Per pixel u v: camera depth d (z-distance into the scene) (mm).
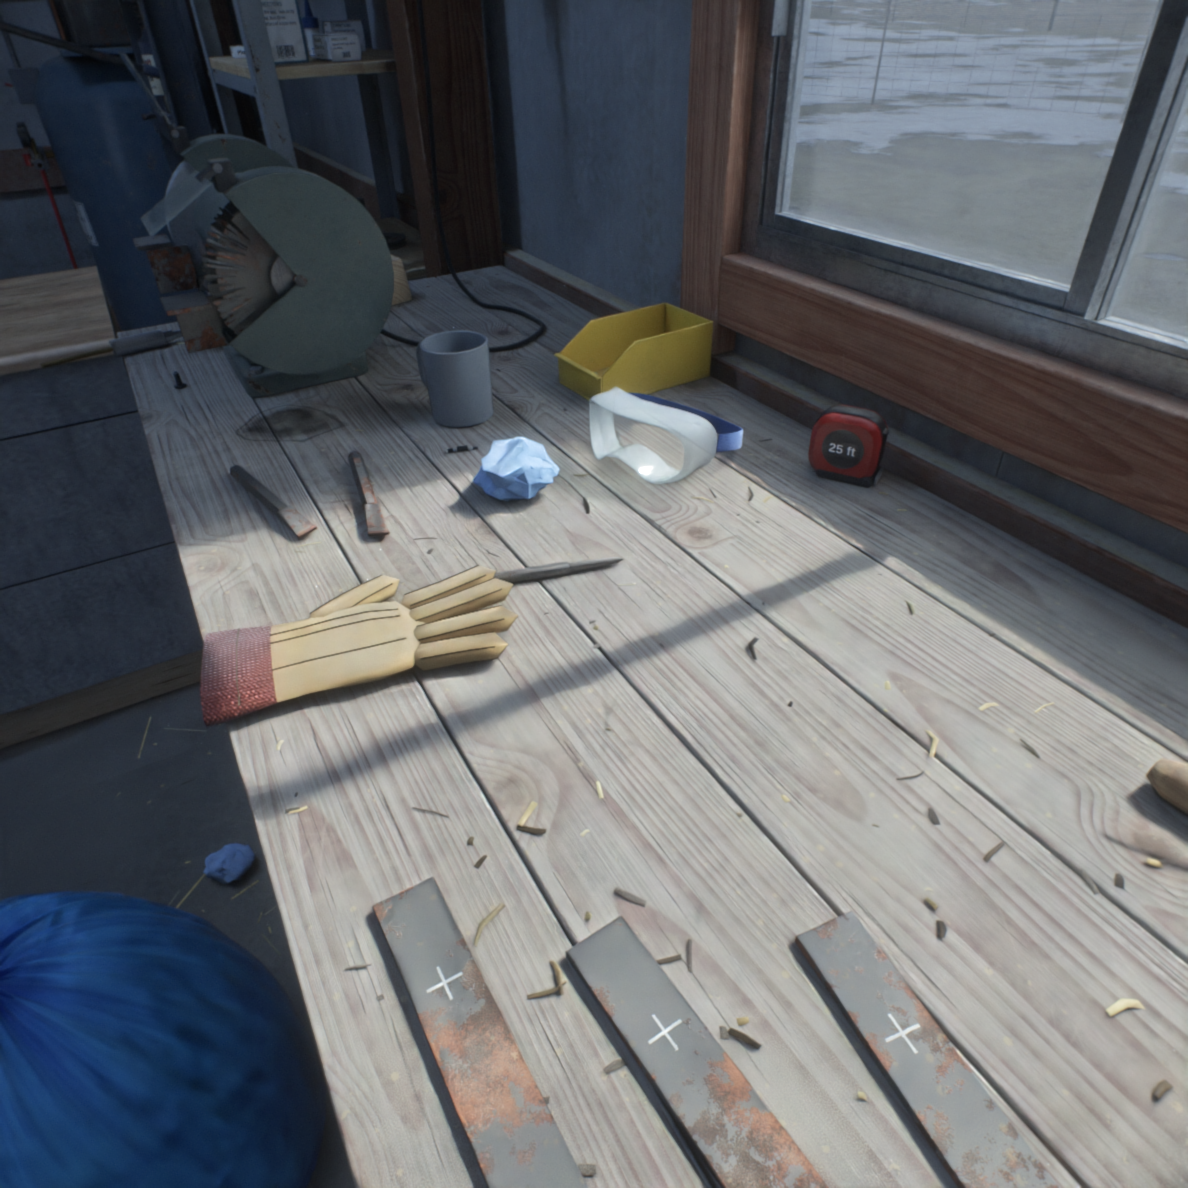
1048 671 613
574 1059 398
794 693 600
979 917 452
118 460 1599
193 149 1109
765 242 996
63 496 1583
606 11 1140
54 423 1510
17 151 3049
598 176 1292
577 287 1396
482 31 1384
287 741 575
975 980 424
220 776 1720
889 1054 390
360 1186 358
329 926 459
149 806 1661
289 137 1420
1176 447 630
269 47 1341
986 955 434
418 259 1714
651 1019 406
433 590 676
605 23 1151
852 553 745
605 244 1339
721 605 688
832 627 660
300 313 957
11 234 3197
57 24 2594
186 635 1866
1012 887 466
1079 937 441
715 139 972
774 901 464
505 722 584
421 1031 411
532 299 1398
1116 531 735
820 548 753
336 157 2578
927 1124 365
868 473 832
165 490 881
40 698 1770
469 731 578
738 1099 376
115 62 1941
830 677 612
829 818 509
